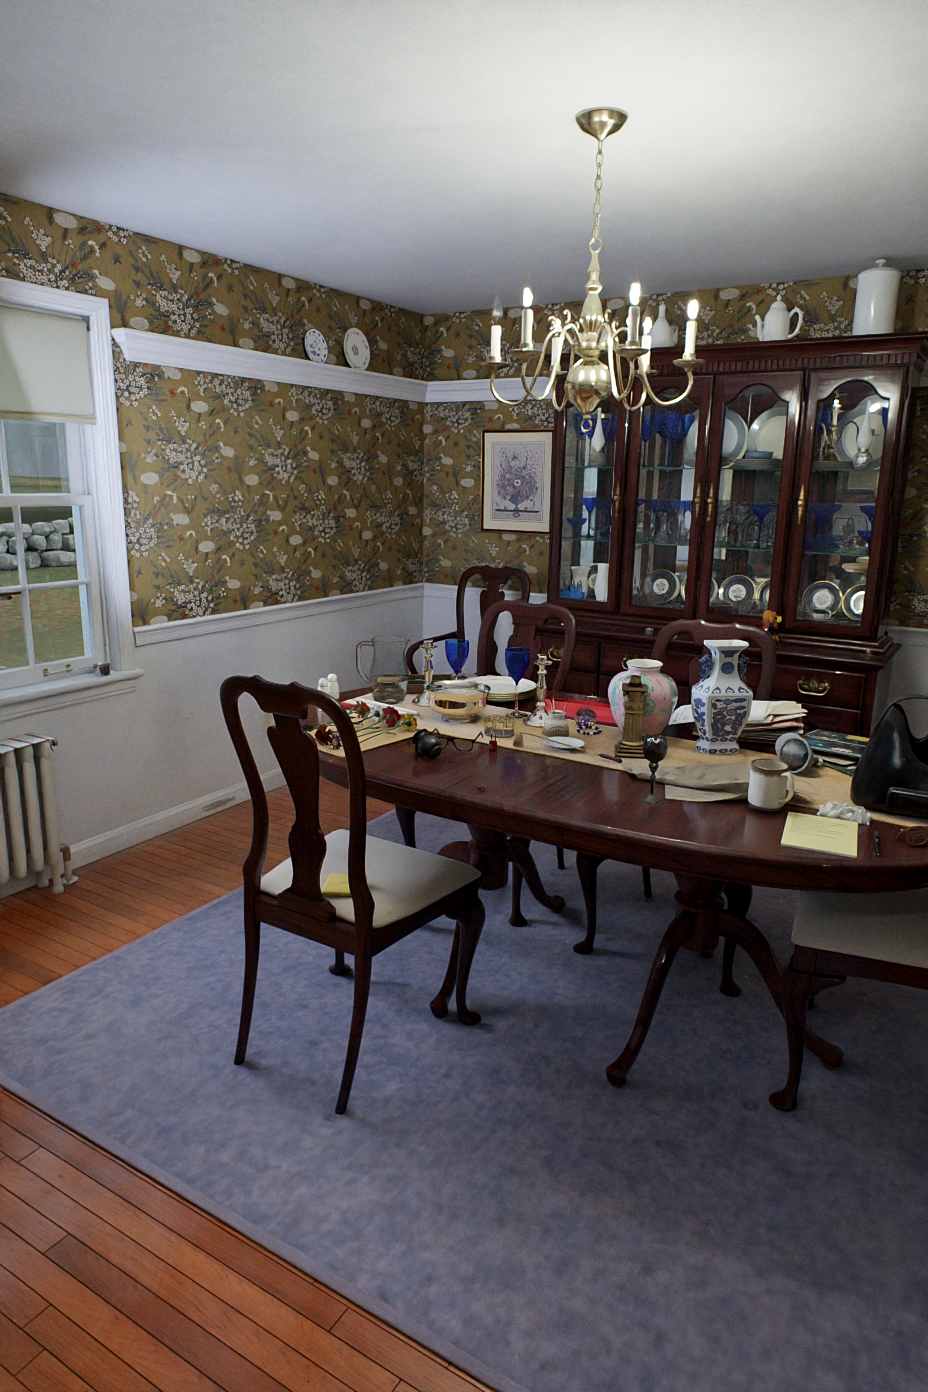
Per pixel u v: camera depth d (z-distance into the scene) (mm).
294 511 4206
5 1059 2310
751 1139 2080
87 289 3162
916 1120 2155
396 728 2647
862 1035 2480
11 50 1891
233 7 1694
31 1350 1564
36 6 1709
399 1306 1647
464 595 5057
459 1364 1543
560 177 2603
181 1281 1699
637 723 2425
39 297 3006
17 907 3123
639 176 2582
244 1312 1639
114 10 1716
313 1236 1793
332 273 3904
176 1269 1725
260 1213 1846
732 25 1723
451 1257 1751
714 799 2119
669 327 3866
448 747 2491
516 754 2442
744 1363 1555
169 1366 1539
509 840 2858
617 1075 2227
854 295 3773
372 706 2841
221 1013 2520
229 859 3539
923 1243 1808
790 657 3597
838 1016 2566
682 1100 2205
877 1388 1519
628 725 2431
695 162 2461
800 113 2126
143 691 3605
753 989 2692
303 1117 2121
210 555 3806
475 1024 2486
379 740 2530
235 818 3958
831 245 3294
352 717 2779
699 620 2975
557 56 1861
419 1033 2447
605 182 2639
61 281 3076
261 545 4053
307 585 4354
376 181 2671
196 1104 2158
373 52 1859
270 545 4102
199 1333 1598
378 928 2128
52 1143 2038
